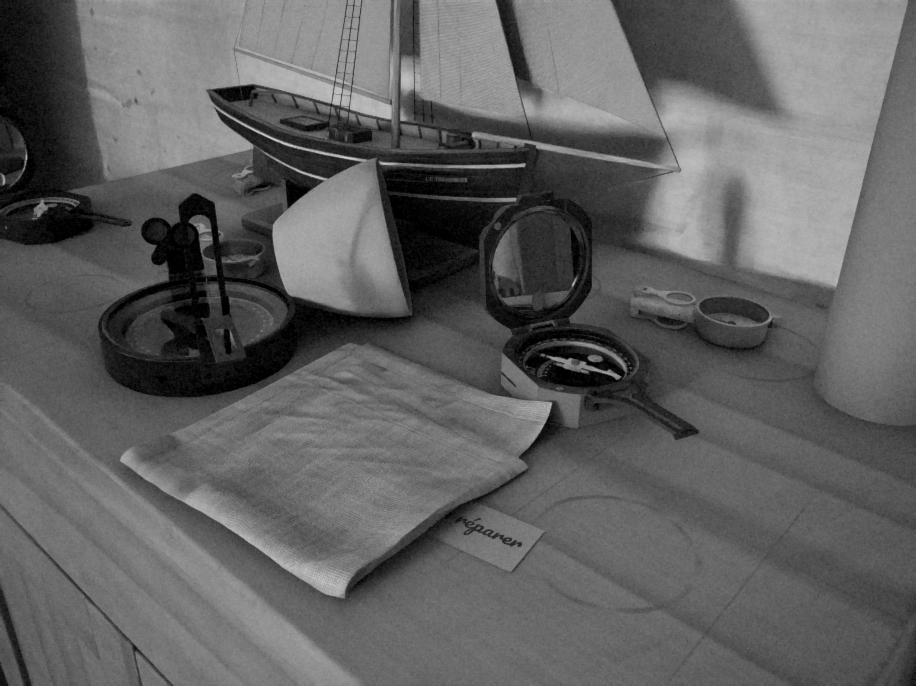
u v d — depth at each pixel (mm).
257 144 638
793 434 437
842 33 529
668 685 297
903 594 338
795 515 380
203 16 985
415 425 429
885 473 409
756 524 374
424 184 551
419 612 325
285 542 347
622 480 400
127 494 387
